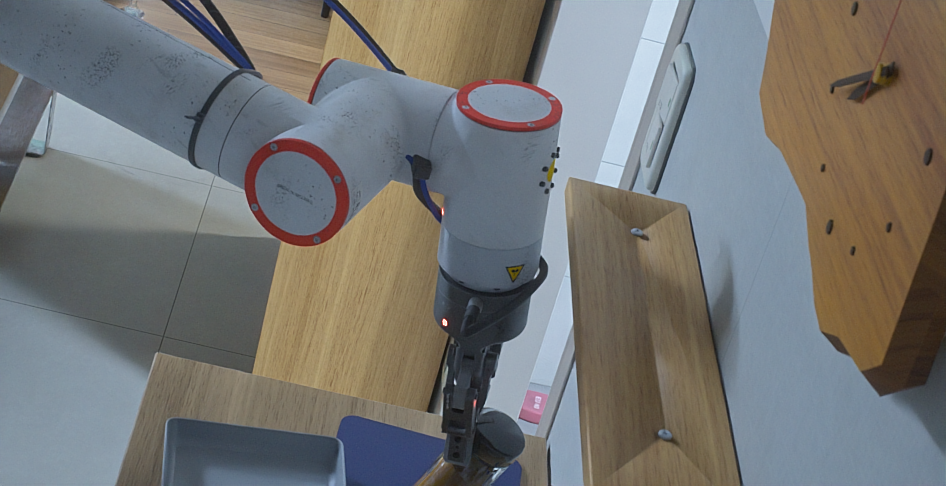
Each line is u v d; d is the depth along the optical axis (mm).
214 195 3562
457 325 1276
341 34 2500
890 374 725
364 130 1169
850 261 799
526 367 2679
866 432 834
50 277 3143
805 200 895
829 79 897
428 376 2805
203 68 1165
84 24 1172
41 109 3355
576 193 1302
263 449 1563
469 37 2498
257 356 2793
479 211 1220
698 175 1327
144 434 1550
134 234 3349
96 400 2860
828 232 840
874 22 838
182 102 1155
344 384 2817
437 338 2767
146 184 3530
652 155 1469
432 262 2694
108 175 3522
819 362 932
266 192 1147
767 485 974
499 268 1242
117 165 3568
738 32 1296
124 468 1500
